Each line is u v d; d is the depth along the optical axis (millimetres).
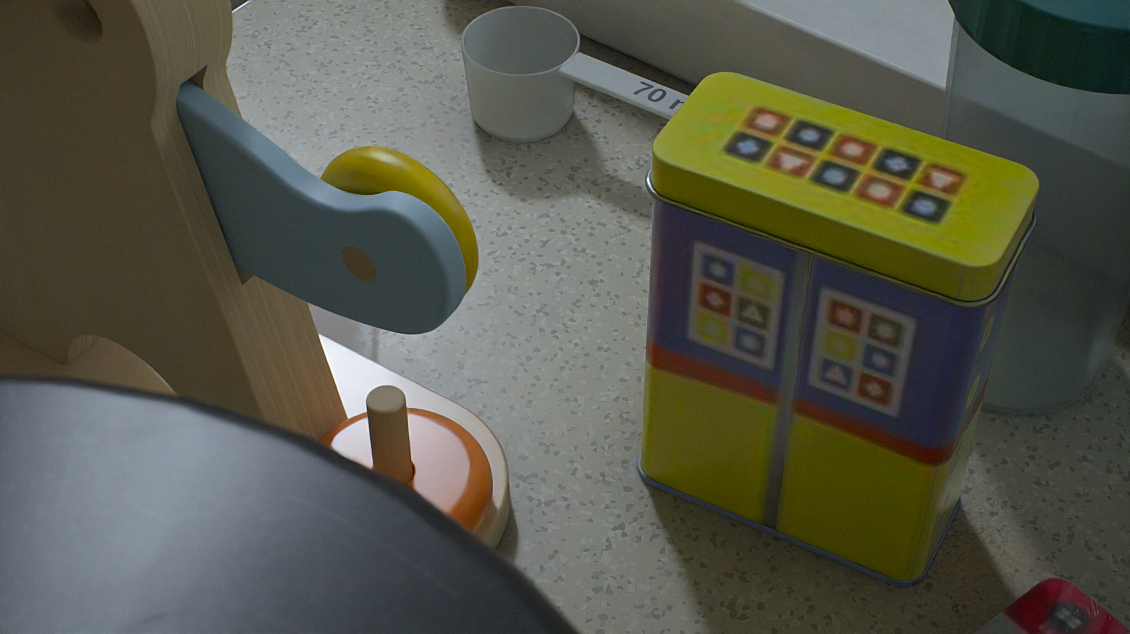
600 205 742
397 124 780
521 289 706
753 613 596
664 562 611
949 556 612
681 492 629
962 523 623
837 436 571
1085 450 647
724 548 615
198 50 516
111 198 559
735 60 767
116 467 161
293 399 601
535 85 745
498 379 672
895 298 520
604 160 763
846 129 540
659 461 625
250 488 160
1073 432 653
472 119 783
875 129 540
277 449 163
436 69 808
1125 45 524
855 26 824
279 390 594
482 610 151
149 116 518
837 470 581
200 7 509
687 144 535
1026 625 567
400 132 776
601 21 807
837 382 555
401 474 590
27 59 537
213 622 149
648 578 606
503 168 759
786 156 531
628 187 750
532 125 763
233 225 551
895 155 531
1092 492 633
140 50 499
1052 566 610
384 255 514
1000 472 640
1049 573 608
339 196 520
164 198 541
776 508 610
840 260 518
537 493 632
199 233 547
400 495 160
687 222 542
